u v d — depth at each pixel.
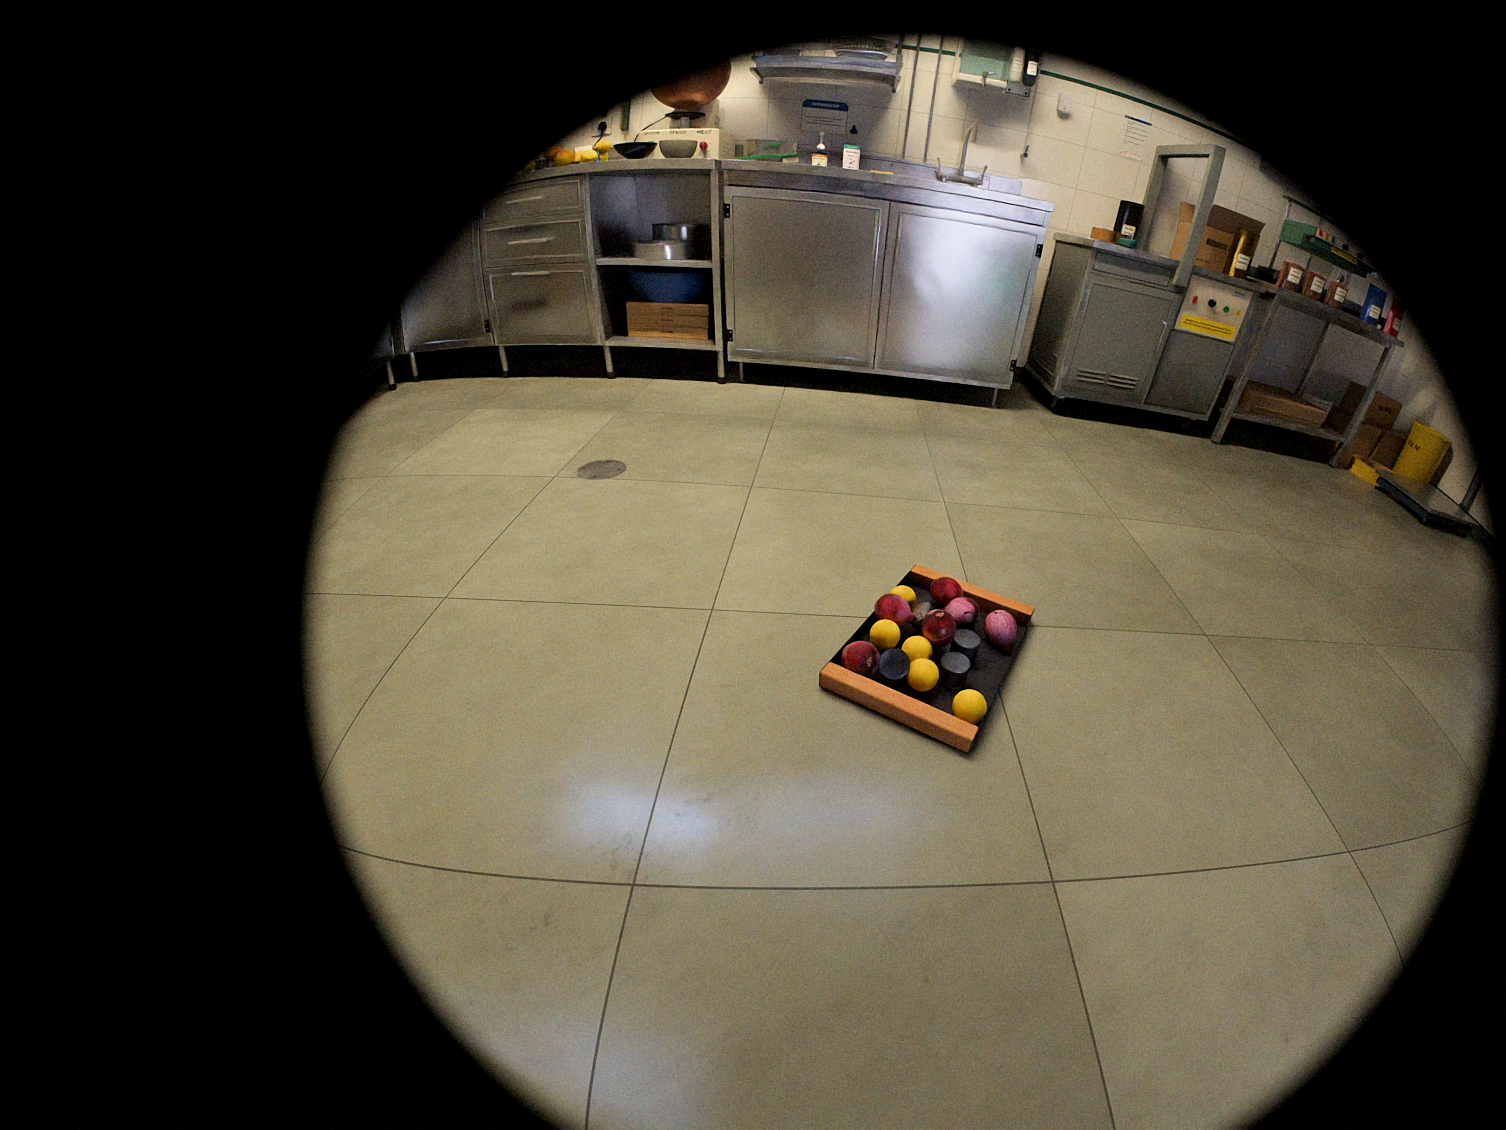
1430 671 1.322
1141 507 1.834
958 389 2.663
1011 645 1.122
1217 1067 0.577
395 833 0.655
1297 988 0.658
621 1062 0.519
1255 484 2.246
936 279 2.069
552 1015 0.540
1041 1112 0.536
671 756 0.839
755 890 0.698
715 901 0.679
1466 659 1.411
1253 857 0.823
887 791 0.843
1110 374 2.383
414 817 0.681
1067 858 0.792
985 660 1.108
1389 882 0.798
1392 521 2.252
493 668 0.918
